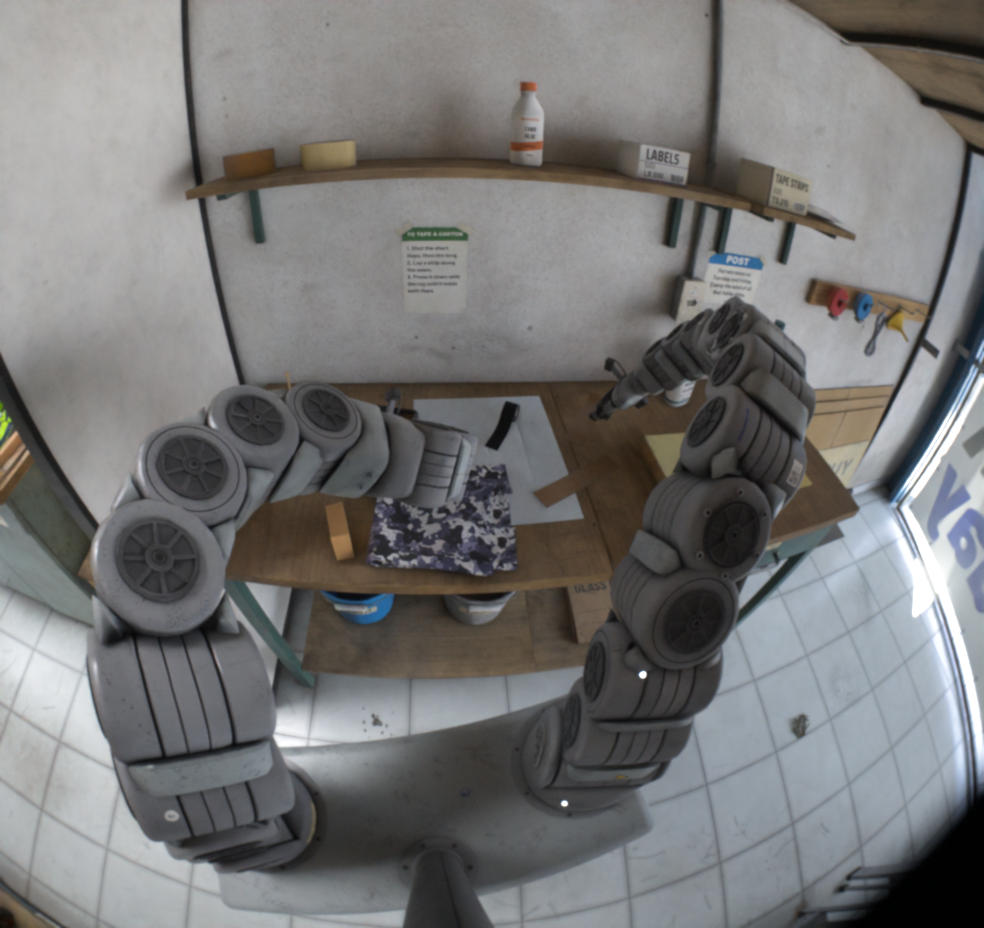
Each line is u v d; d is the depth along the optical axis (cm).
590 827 28.7
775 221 83.3
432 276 96.4
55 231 42.6
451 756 39.8
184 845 13.3
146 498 23.4
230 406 32.3
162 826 11.6
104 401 56.0
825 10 42.9
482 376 111.3
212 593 21.3
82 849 40.6
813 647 96.7
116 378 59.4
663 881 44.5
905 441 135.0
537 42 67.1
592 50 67.0
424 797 34.9
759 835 44.8
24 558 85.7
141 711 14.3
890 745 42.4
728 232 85.2
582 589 123.9
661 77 68.3
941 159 56.8
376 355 108.1
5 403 36.2
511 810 32.6
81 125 43.0
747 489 26.4
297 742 96.4
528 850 27.4
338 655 109.0
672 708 24.7
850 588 111.1
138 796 12.0
